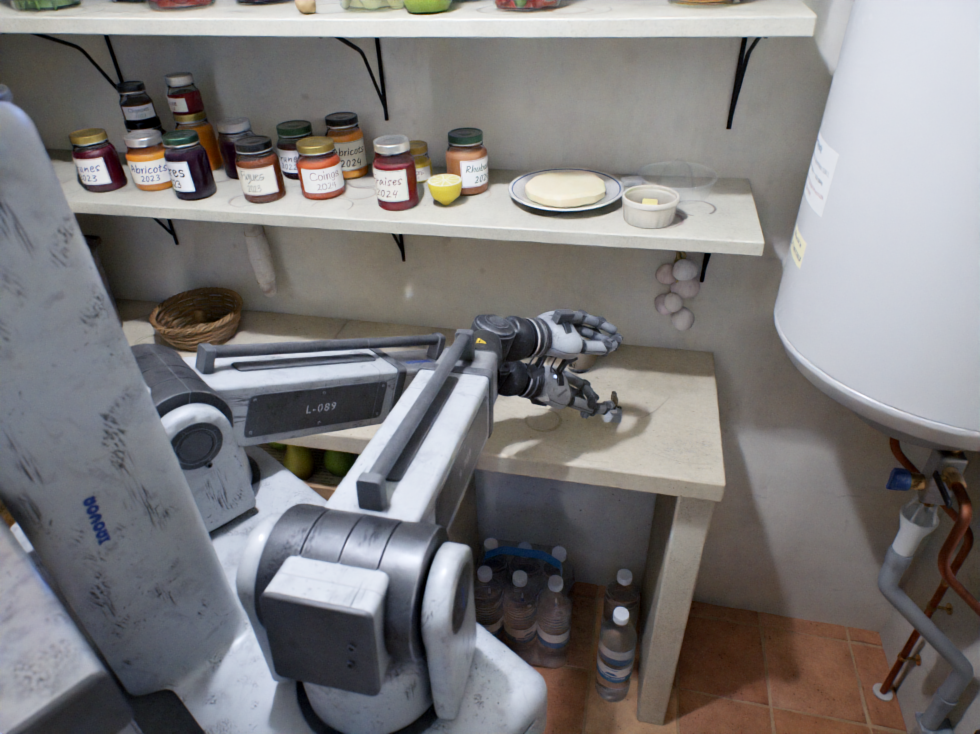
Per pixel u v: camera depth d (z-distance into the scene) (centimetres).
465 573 52.6
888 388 87.2
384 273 150.4
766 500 164.5
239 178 118.2
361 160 126.8
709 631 184.2
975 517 141.0
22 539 76.2
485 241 140.2
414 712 56.5
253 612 53.4
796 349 99.1
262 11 102.9
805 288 95.3
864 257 83.6
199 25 99.6
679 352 143.3
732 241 100.8
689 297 131.1
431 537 51.2
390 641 49.0
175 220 154.6
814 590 179.0
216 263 159.2
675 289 130.5
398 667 53.7
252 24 97.8
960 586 105.1
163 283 166.5
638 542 183.2
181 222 154.5
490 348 86.1
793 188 120.7
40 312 41.5
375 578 48.6
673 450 118.8
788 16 83.0
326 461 144.7
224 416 69.6
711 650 179.7
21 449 43.7
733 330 139.6
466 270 145.3
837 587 176.4
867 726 163.2
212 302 160.2
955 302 77.3
